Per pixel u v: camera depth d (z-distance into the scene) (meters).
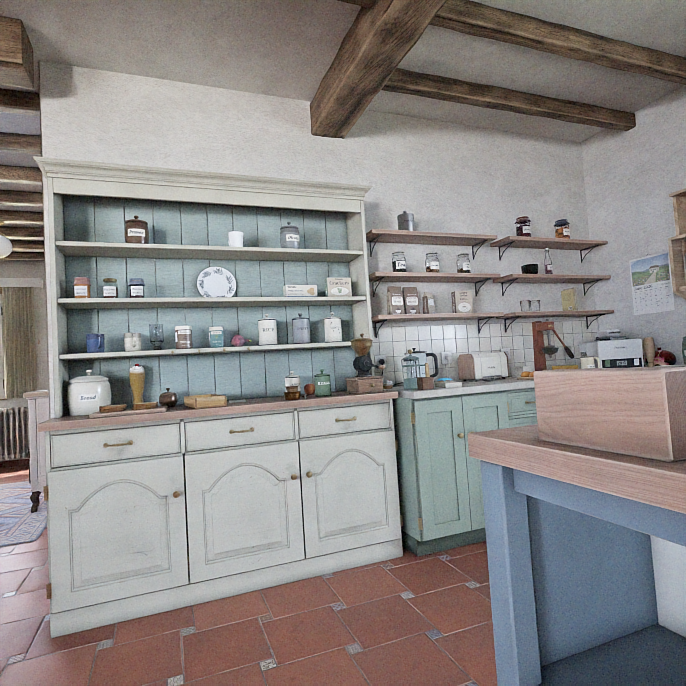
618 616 0.931
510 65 2.805
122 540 2.053
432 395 2.520
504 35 2.370
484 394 2.690
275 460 2.316
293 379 2.649
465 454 2.594
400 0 1.957
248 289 2.794
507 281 3.407
